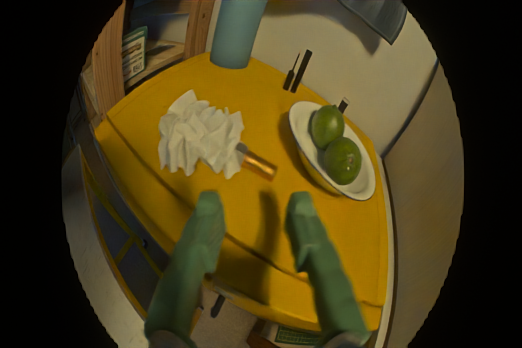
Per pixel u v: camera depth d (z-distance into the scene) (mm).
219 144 192
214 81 289
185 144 178
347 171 189
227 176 177
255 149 222
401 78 265
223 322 719
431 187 173
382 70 294
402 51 211
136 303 141
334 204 218
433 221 143
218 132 180
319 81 419
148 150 164
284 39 378
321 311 54
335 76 386
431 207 160
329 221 199
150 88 225
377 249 200
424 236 158
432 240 130
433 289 72
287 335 609
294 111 233
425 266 123
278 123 273
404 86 272
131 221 801
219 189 173
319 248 75
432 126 187
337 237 189
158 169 157
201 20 356
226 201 168
